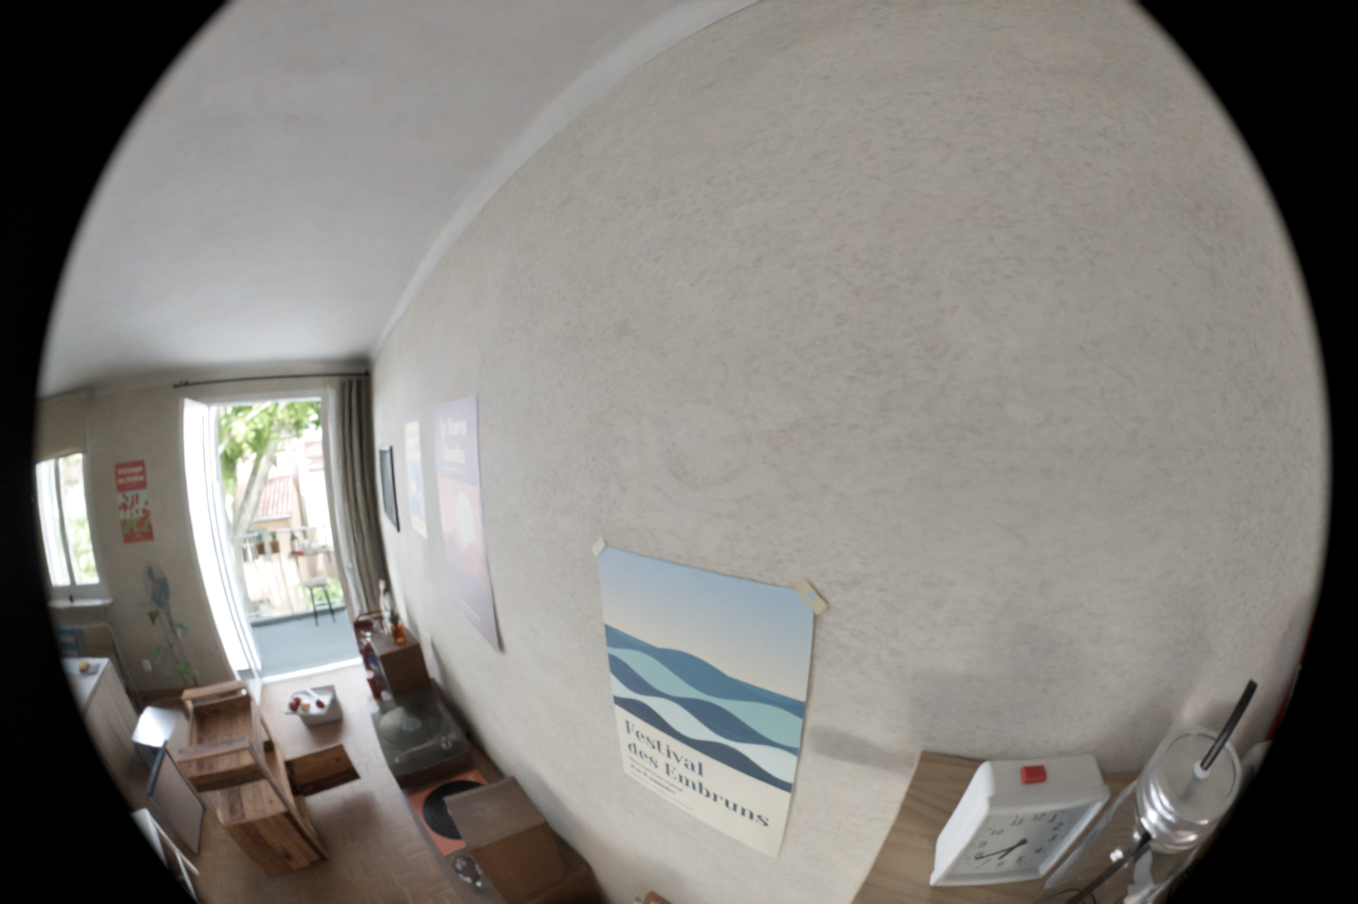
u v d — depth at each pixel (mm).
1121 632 146
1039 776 107
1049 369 187
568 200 518
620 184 439
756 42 279
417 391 1188
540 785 868
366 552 2365
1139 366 136
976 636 230
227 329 990
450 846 717
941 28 152
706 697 412
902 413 264
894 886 127
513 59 375
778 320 324
